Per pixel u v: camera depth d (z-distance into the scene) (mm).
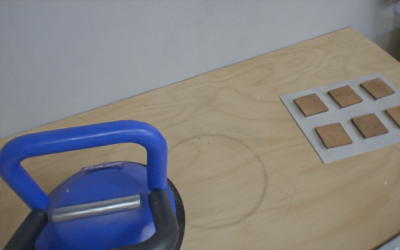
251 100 380
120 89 380
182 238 275
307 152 330
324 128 342
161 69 386
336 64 416
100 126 224
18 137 222
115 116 370
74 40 324
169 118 366
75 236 252
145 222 261
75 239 251
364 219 283
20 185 240
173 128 356
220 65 418
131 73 373
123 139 225
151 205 251
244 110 370
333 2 431
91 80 358
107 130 223
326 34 457
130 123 226
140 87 389
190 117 366
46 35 311
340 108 365
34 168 328
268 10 397
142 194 274
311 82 396
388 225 278
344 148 330
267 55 432
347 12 452
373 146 331
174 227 222
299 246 270
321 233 277
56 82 343
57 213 252
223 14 375
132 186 278
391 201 293
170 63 386
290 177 312
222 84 399
